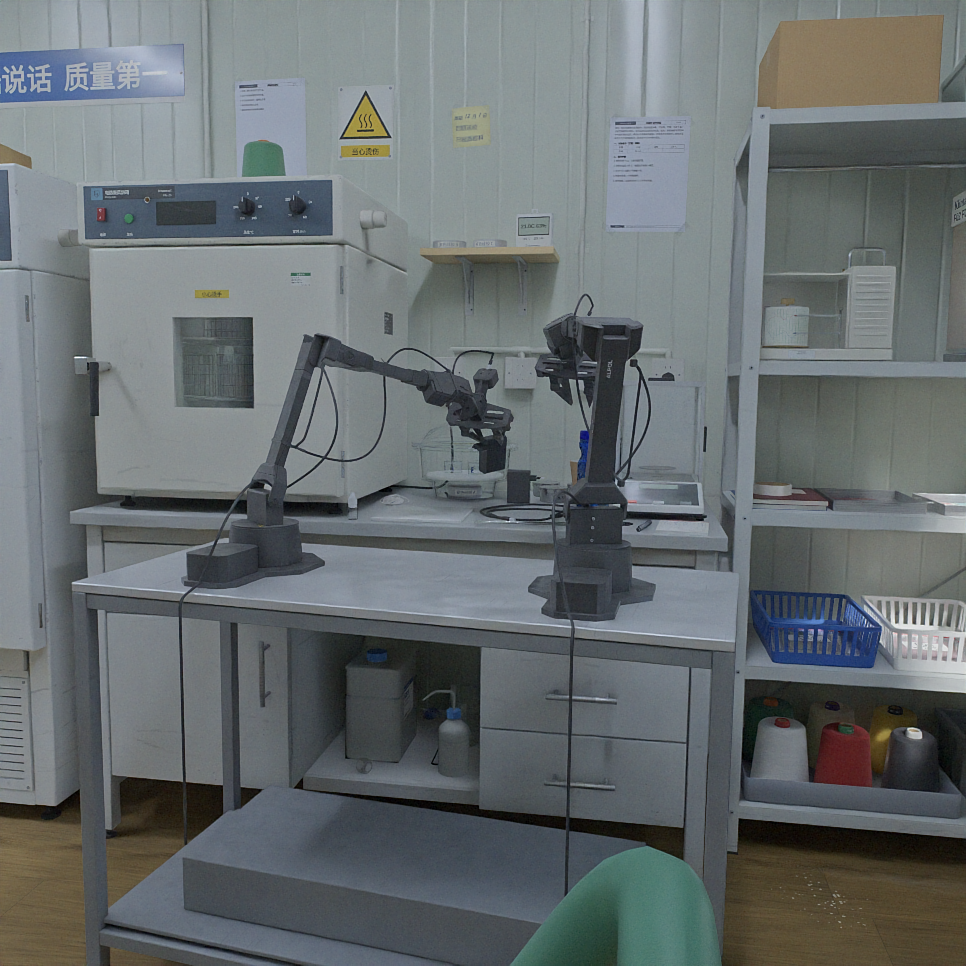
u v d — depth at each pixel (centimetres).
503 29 243.6
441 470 259.5
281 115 256.3
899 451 237.9
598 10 239.0
